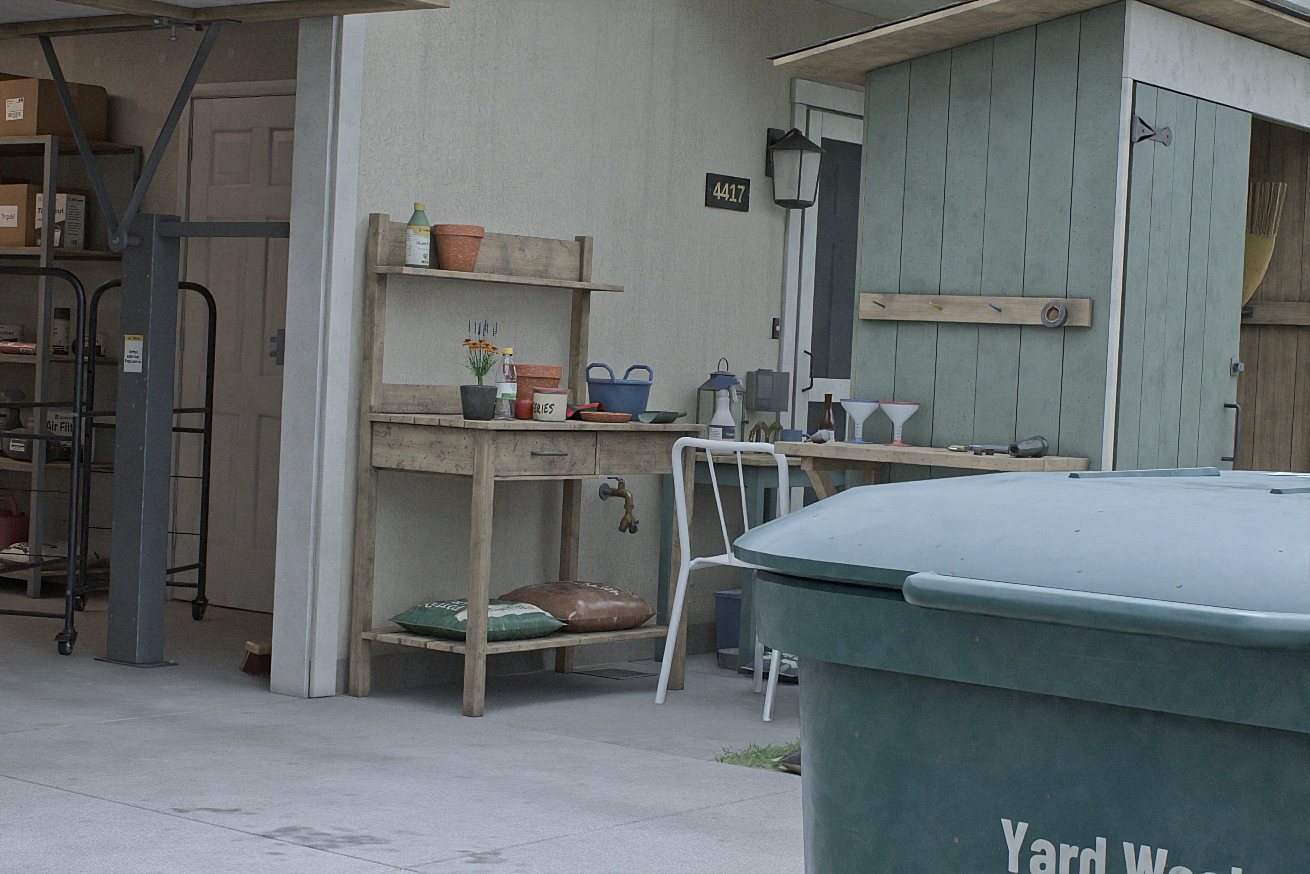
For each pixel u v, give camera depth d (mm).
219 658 7941
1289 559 1172
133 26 7495
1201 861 1203
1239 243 6705
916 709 1317
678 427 7586
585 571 8165
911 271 6497
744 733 6876
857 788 1349
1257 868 1183
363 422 7197
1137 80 6155
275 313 9271
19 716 6544
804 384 9109
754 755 6513
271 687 7223
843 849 1359
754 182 8819
